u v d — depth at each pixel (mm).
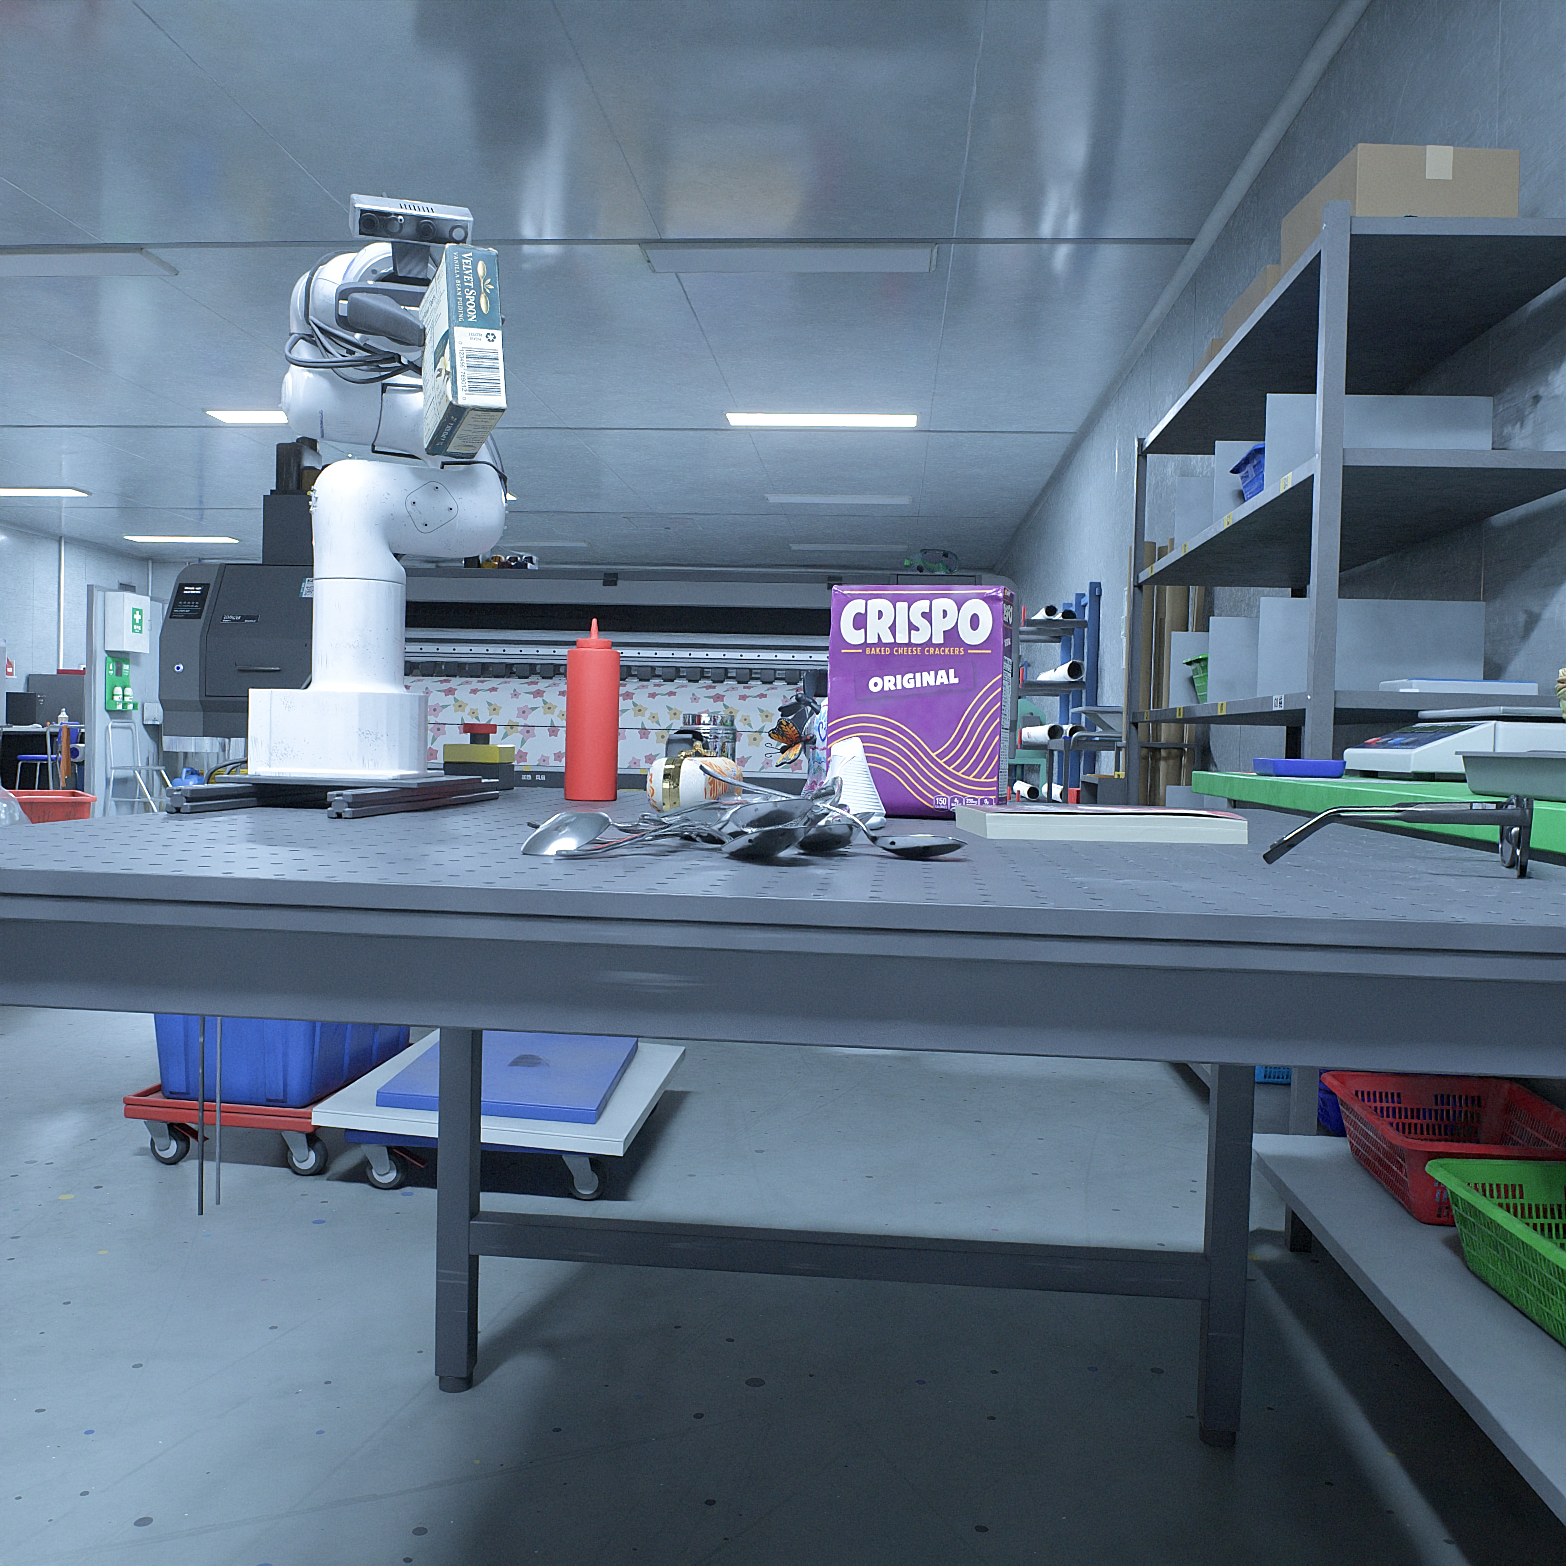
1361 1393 1802
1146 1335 1971
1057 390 7909
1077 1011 614
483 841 881
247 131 4706
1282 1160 2087
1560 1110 1938
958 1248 1687
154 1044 3594
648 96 4386
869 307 6486
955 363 7406
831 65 4152
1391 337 2831
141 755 11555
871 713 1273
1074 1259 1665
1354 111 3721
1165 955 600
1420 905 646
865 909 611
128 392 8493
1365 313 2682
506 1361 1838
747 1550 1421
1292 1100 2330
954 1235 2358
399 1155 2509
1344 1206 1880
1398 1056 601
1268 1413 1743
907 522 12828
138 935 655
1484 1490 1565
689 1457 1604
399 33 4017
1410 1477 1592
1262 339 2875
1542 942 584
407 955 642
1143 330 6703
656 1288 2097
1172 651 3605
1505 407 2753
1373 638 2726
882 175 4959
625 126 4609
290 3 3858
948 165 4856
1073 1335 1965
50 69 4273
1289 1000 605
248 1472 1541
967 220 5366
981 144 4676
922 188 5066
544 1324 1957
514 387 8167
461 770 1636
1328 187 2624
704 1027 630
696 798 1204
